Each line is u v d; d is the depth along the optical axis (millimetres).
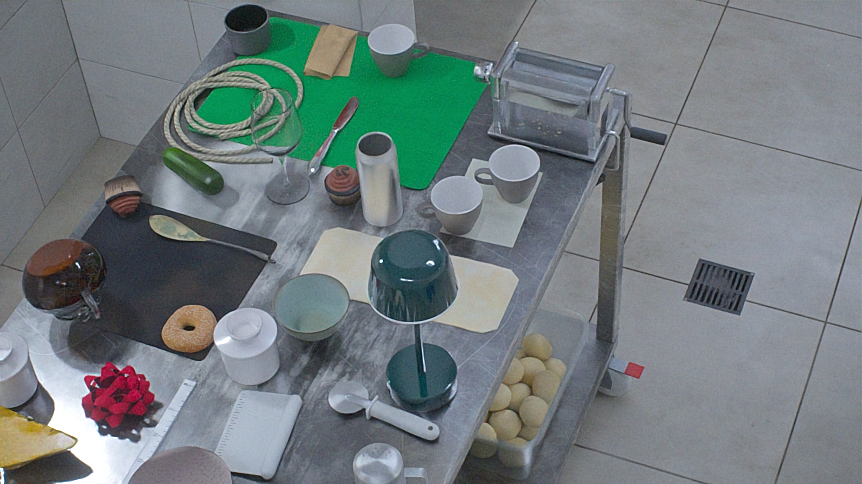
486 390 2233
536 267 2392
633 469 3137
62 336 2347
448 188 2445
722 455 3146
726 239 3563
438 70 2723
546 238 2433
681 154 3766
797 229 3572
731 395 3251
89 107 3835
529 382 3006
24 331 2358
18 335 2245
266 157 2597
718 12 4141
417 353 2182
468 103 2658
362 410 2220
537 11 4181
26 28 3470
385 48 2728
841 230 3562
